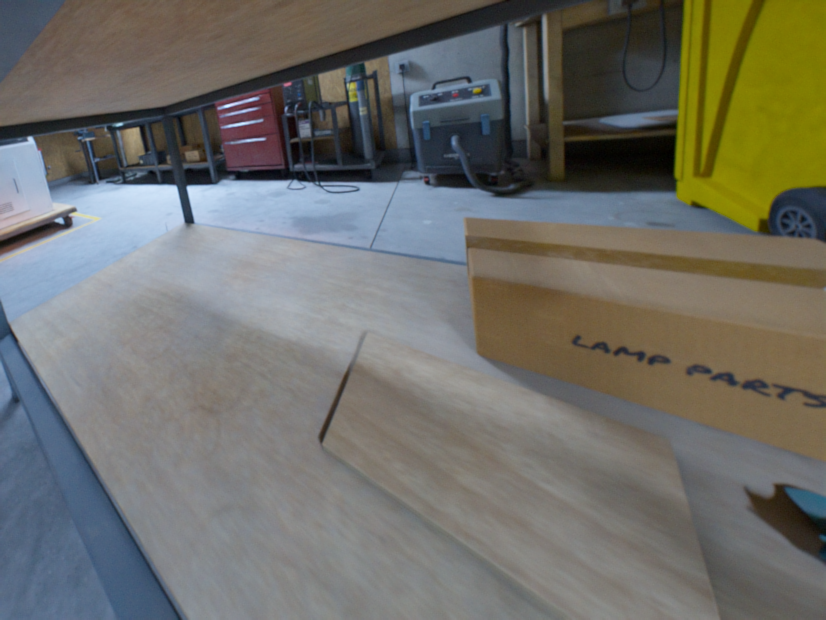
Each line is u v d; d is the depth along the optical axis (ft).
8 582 1.436
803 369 0.857
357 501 0.998
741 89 2.706
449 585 0.797
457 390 1.245
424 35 1.926
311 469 1.111
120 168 13.678
